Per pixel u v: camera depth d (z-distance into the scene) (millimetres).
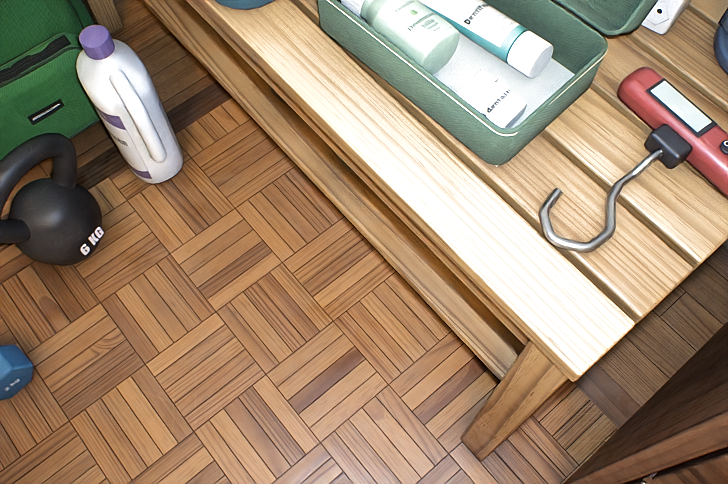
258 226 1059
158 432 926
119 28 1228
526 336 556
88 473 904
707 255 531
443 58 591
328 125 586
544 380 560
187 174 1100
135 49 1210
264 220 1064
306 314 997
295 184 1091
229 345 978
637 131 580
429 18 576
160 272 1027
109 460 911
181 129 1137
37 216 936
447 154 571
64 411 939
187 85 1176
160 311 1000
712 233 538
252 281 1020
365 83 603
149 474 903
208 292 1013
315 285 1017
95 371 963
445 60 597
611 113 588
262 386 952
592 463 760
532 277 523
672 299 1005
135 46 1213
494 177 561
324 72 608
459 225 542
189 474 903
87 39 870
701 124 547
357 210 873
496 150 542
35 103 991
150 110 951
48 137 902
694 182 558
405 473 902
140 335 985
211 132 1134
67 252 972
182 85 1176
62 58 972
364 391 949
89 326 991
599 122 584
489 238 537
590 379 954
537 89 594
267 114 937
